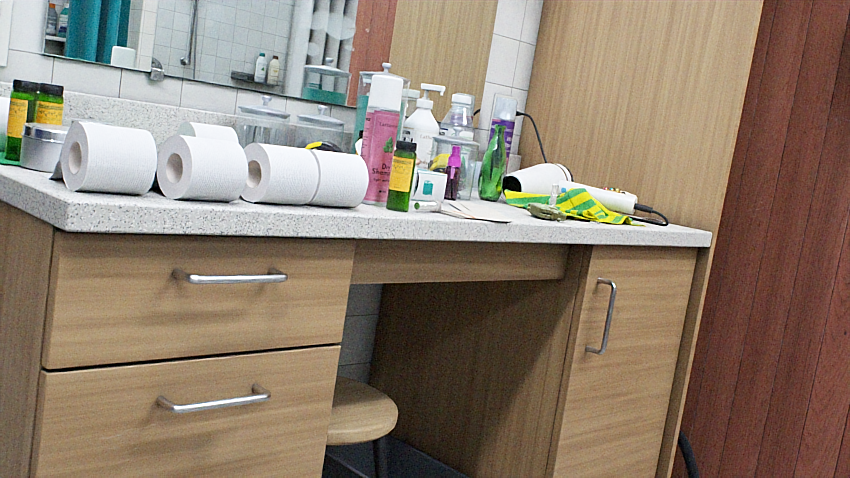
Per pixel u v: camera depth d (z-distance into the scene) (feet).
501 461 5.514
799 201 7.022
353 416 4.679
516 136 7.113
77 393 3.004
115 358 3.078
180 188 3.168
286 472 3.740
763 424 7.183
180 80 4.935
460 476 5.657
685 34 6.122
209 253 3.261
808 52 7.001
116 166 2.989
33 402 2.971
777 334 7.120
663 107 6.225
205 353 3.335
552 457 5.244
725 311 7.436
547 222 4.704
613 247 5.228
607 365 5.437
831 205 6.846
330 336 3.766
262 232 3.322
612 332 5.405
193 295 3.248
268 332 3.526
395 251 4.167
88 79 4.573
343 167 3.680
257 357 3.511
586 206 5.416
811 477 6.898
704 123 6.002
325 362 3.775
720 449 7.440
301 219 3.441
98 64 4.594
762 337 7.207
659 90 6.252
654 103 6.277
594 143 6.625
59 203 2.829
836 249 6.811
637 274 5.482
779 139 7.149
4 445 3.152
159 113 4.813
